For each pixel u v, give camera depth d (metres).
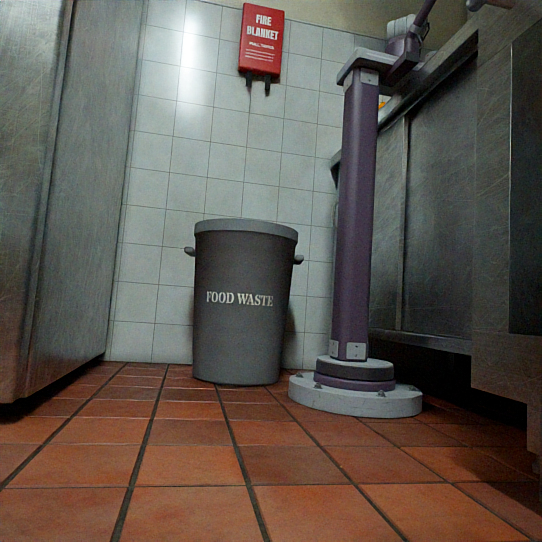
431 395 1.271
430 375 1.727
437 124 1.059
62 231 0.872
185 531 0.417
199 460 0.608
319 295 1.675
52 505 0.449
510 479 0.621
